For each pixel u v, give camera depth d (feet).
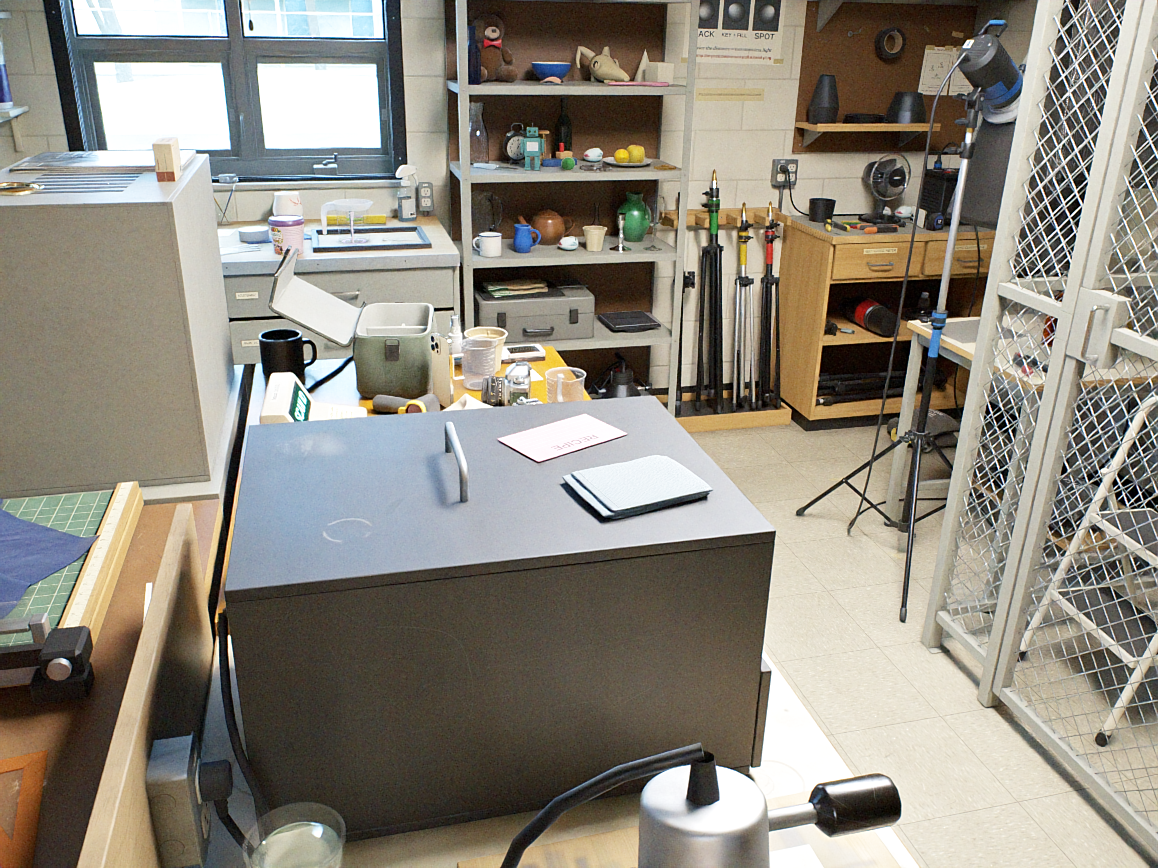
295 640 2.707
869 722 8.033
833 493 11.992
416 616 2.774
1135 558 10.634
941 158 14.141
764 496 11.880
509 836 3.104
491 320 12.232
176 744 2.748
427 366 6.402
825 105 12.858
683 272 13.400
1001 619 7.919
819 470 12.610
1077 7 7.459
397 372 6.382
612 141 12.833
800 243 13.452
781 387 14.386
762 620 3.093
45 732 3.413
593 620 2.931
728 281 14.049
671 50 12.609
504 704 2.968
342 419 3.728
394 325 7.096
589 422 3.726
